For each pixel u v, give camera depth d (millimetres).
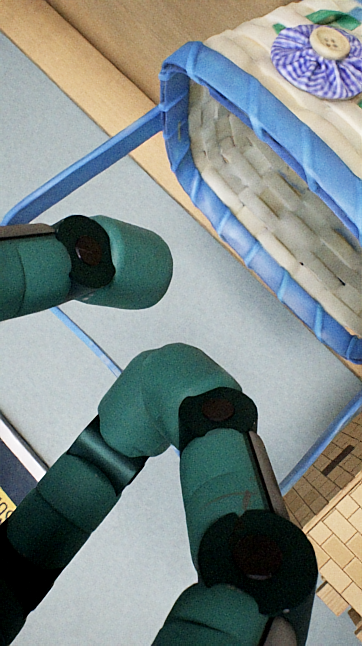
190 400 115
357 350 319
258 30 243
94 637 606
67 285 109
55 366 658
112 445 129
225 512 89
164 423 119
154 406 122
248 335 646
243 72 224
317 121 218
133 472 129
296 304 352
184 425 109
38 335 666
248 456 100
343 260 351
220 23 407
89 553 620
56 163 701
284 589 77
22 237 101
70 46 700
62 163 700
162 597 606
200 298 657
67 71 694
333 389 628
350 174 210
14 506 620
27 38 706
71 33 702
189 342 650
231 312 652
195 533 91
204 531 89
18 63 729
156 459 631
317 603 593
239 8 372
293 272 358
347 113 225
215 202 367
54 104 715
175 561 611
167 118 296
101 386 650
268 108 216
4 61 731
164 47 524
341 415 262
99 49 692
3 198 699
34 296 102
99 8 582
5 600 115
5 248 97
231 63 227
